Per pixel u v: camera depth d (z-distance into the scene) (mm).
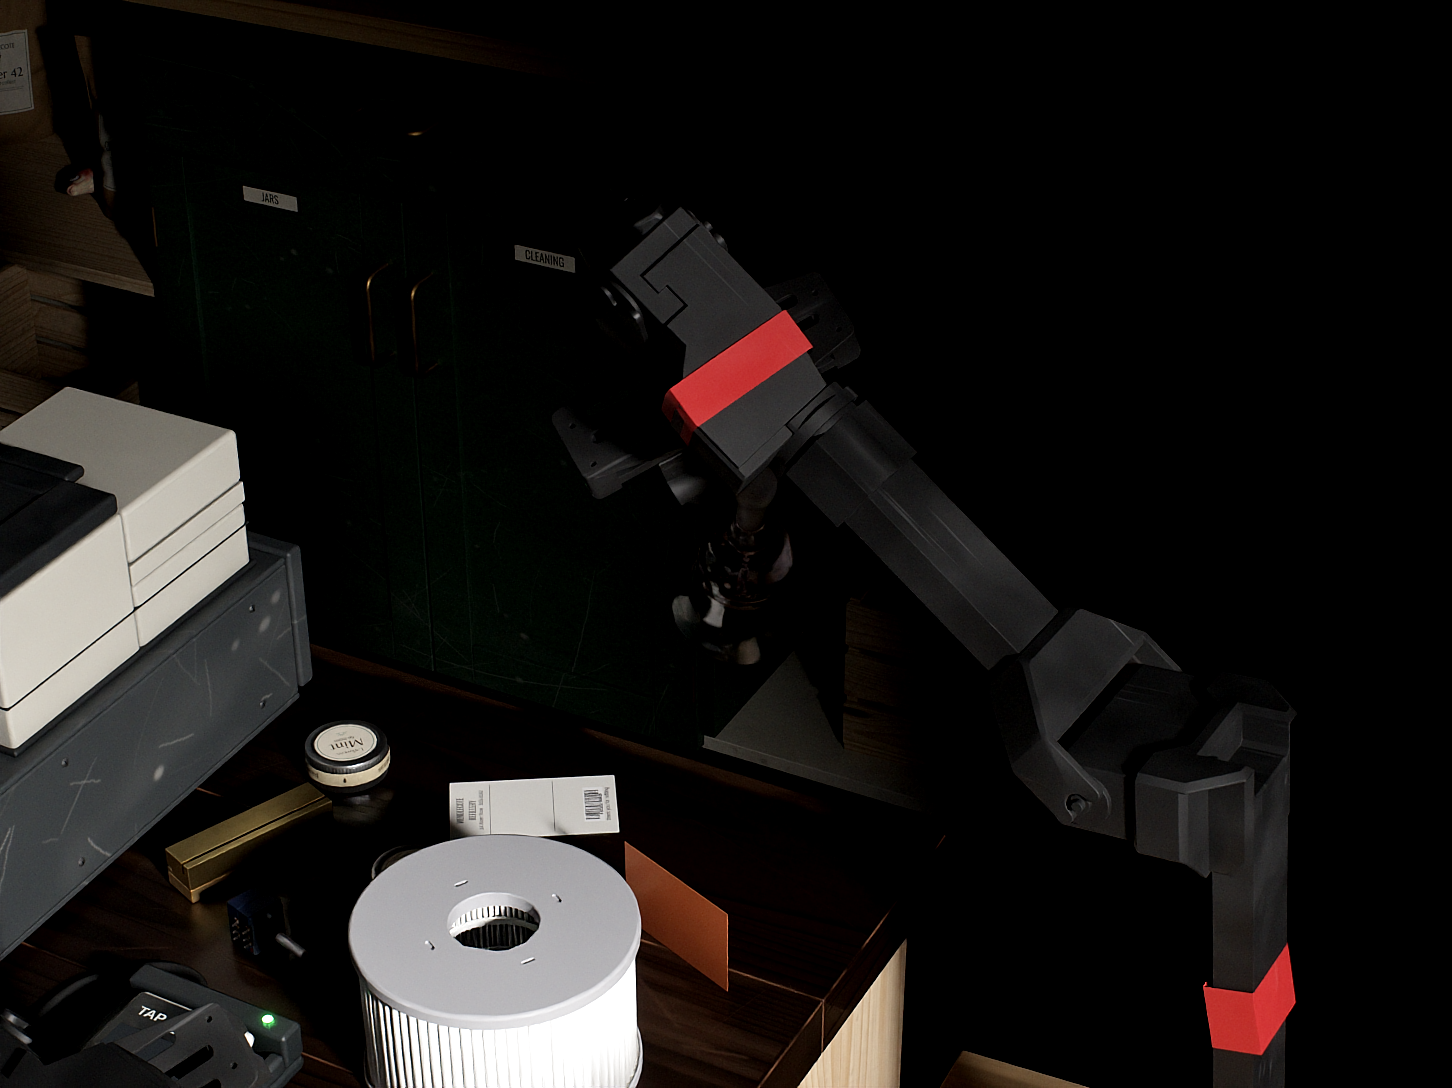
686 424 1185
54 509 1469
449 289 2909
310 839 1567
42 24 3479
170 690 1557
